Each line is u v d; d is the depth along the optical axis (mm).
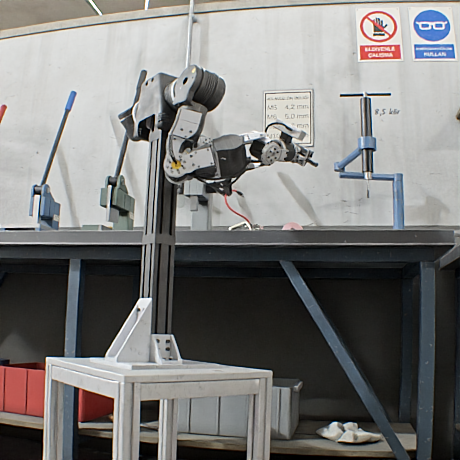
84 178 2560
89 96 2628
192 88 1331
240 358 2278
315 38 2437
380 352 2166
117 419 1108
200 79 1333
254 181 2387
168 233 1435
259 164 1398
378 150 2298
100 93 2618
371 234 1547
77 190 2557
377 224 2250
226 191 1857
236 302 2320
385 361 2156
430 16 2340
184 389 1190
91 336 2428
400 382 2055
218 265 2202
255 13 2519
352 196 2290
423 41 2329
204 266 2257
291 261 1636
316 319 1594
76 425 1712
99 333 2422
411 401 2109
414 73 2317
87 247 1774
